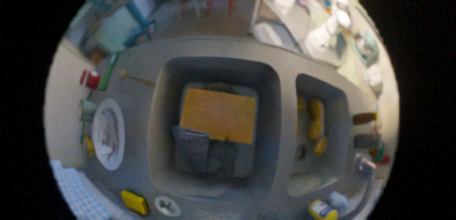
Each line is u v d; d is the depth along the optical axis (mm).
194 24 1335
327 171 298
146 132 238
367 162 57
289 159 228
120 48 1141
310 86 318
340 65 506
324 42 408
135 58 269
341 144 266
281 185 220
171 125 332
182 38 270
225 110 279
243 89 417
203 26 1323
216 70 328
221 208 214
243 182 331
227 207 214
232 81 392
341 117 285
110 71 261
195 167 342
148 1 1111
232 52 263
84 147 179
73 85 142
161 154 296
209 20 1344
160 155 291
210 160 341
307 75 262
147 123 241
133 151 232
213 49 265
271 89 303
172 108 358
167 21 1372
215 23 1330
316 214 146
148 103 247
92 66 245
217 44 268
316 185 237
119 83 258
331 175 260
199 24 1332
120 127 203
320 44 437
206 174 361
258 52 264
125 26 995
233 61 275
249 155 386
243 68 302
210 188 282
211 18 1352
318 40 428
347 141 234
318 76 257
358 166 168
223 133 272
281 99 247
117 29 855
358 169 163
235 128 273
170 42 272
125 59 271
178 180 298
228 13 1373
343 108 274
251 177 344
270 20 1361
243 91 415
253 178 330
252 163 381
